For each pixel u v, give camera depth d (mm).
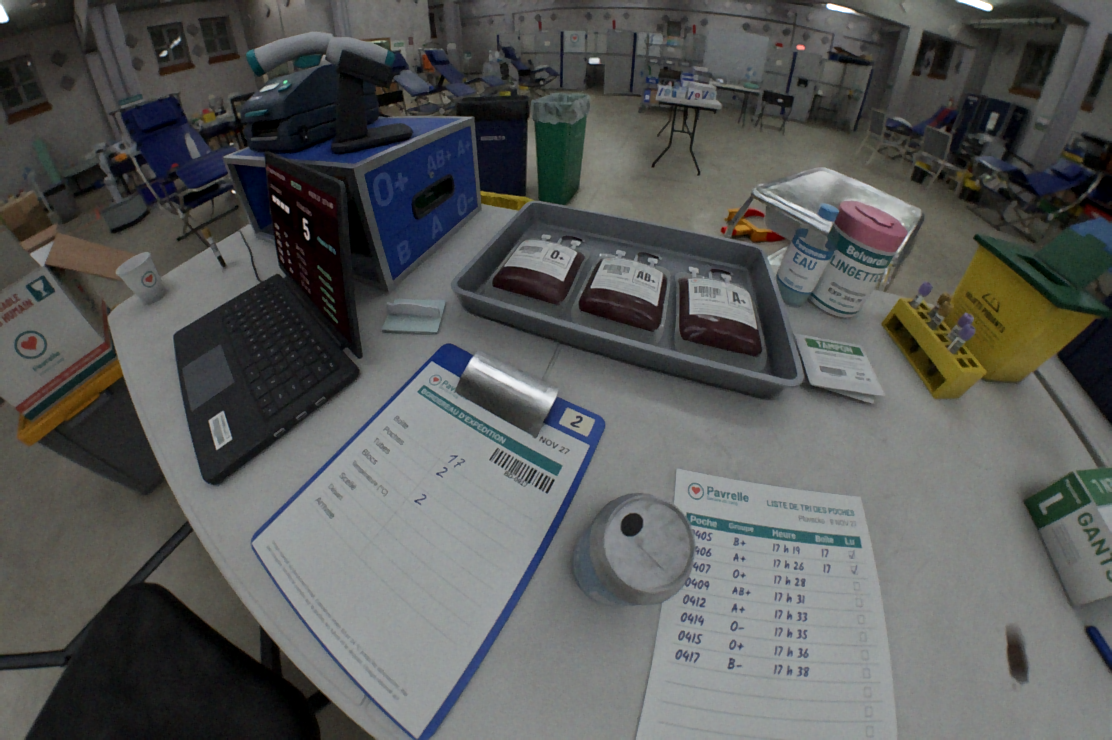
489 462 286
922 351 308
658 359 351
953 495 156
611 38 7406
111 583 412
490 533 229
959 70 4659
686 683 121
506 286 485
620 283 447
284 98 477
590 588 158
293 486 254
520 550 217
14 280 357
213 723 135
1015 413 182
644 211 2312
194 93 6987
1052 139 1749
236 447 265
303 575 186
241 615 476
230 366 357
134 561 490
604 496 254
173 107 2185
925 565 123
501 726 111
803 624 130
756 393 314
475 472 277
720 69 5404
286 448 288
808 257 390
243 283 542
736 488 238
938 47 5704
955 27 4067
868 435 244
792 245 419
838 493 207
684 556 130
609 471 274
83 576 387
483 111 2164
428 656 148
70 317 488
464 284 475
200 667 185
